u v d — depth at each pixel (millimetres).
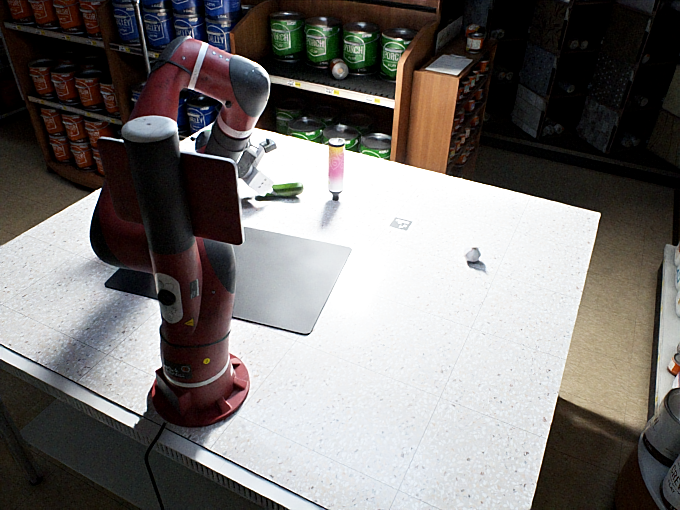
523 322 1390
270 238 1650
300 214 1766
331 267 1545
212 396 1133
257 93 1211
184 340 1039
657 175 3738
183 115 2969
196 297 1006
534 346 1325
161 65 1137
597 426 2183
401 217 1765
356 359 1279
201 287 1015
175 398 1109
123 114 3076
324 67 2594
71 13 2899
